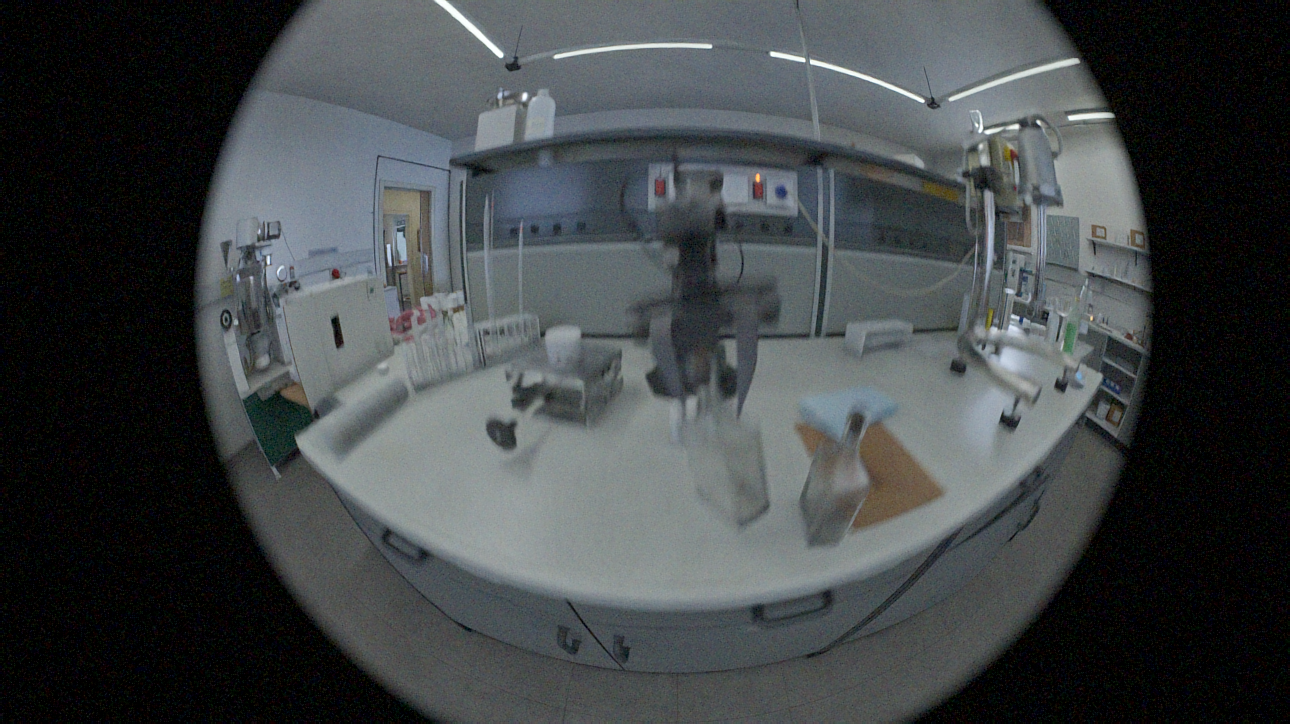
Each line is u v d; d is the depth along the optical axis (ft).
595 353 1.874
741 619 0.821
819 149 2.316
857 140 11.611
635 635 0.883
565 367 1.605
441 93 6.711
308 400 0.906
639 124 11.689
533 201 2.704
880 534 0.713
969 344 1.562
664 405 1.793
